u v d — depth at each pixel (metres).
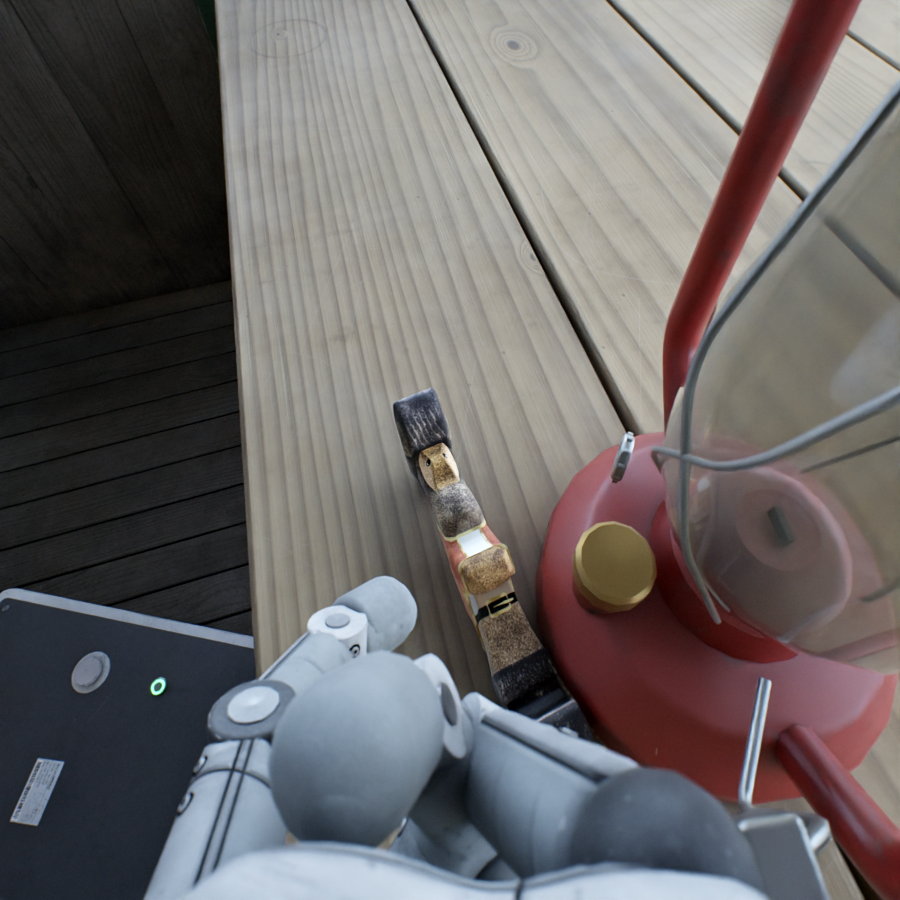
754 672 0.153
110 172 1.115
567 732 0.074
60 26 0.914
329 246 0.332
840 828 0.125
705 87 0.423
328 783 0.059
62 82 0.974
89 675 0.656
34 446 1.145
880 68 0.434
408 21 0.494
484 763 0.081
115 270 1.287
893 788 0.181
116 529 1.041
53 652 0.681
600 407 0.265
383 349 0.287
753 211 0.147
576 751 0.065
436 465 0.209
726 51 0.453
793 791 0.154
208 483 1.090
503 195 0.357
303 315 0.301
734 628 0.146
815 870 0.081
